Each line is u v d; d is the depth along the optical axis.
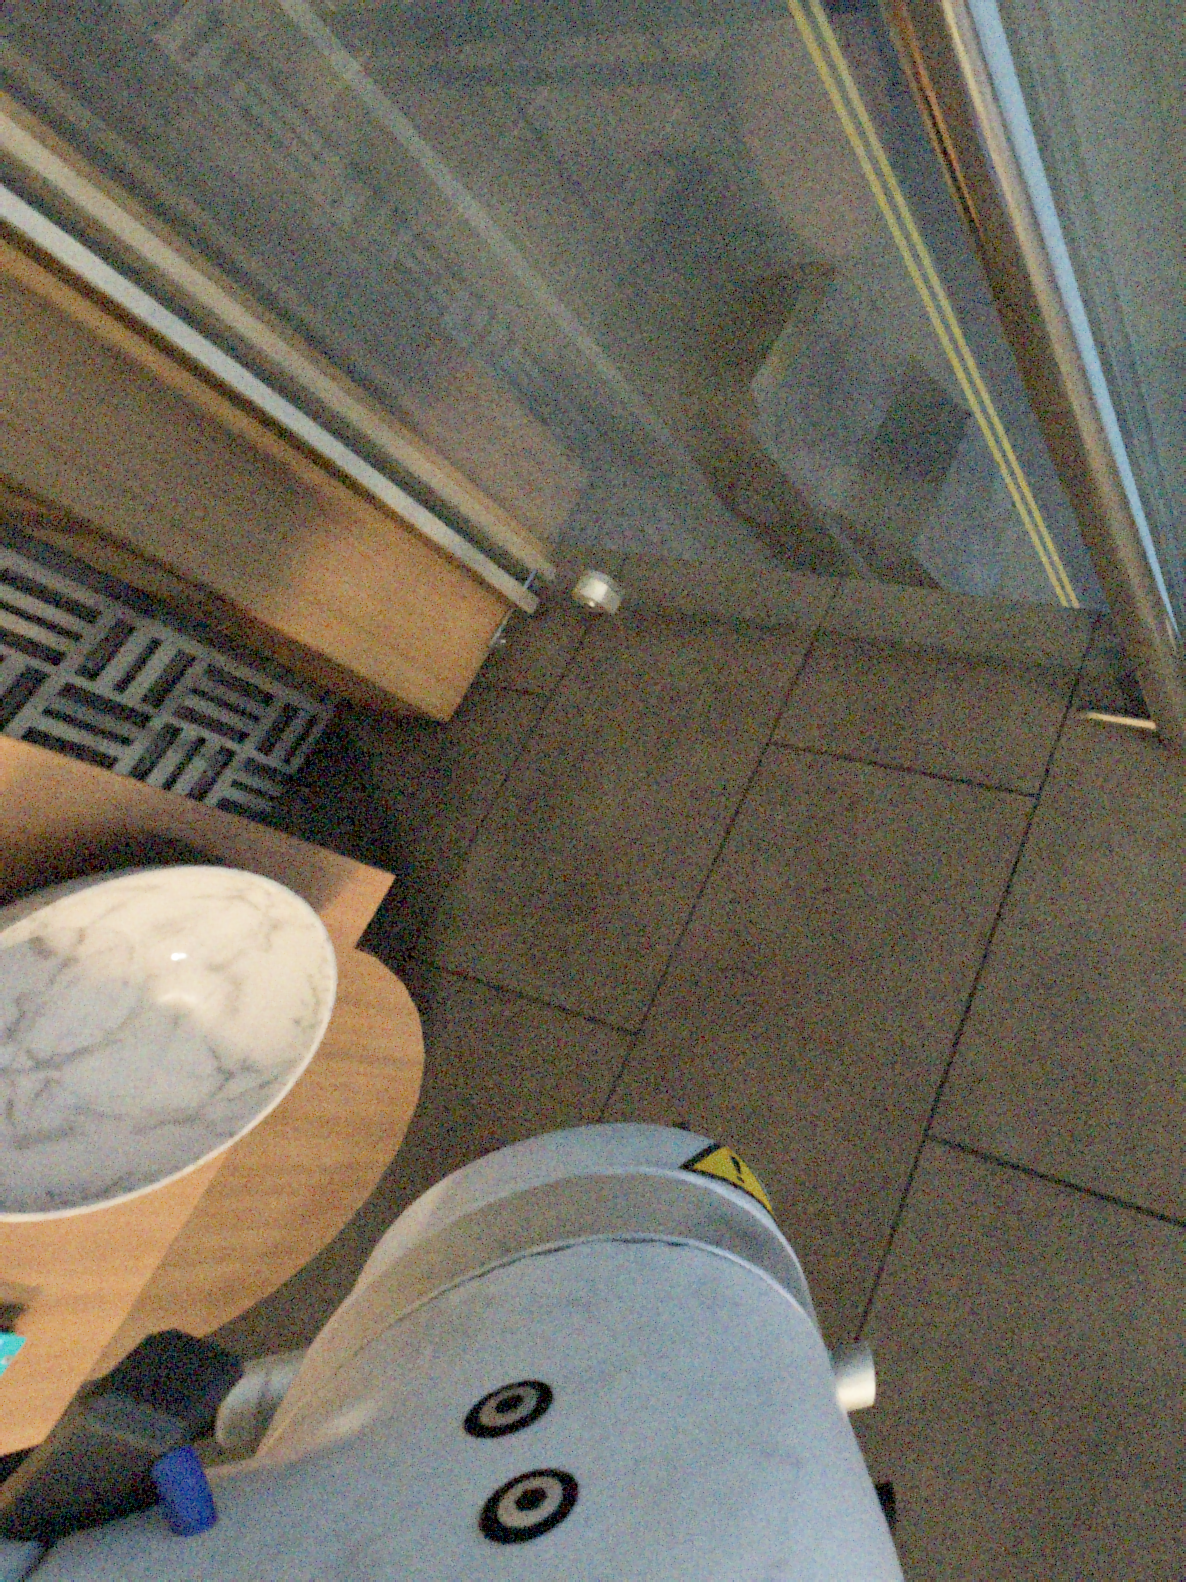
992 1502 0.684
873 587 1.069
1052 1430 0.693
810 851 0.946
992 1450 0.697
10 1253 0.426
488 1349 0.122
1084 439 0.547
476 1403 0.112
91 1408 0.096
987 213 0.426
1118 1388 0.694
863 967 0.880
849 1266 0.774
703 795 1.006
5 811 0.397
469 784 1.092
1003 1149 0.783
